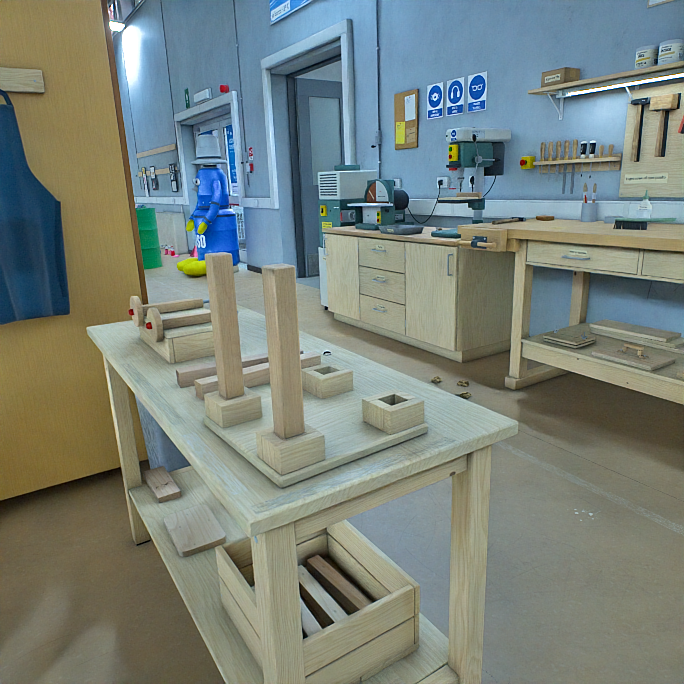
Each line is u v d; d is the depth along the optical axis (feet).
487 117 12.639
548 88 10.484
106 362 5.539
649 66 9.101
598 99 10.377
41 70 5.959
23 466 6.719
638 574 5.445
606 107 10.276
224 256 2.856
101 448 7.184
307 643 3.211
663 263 7.683
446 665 3.652
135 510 6.038
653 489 6.895
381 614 3.501
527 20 11.334
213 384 3.577
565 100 10.944
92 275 6.676
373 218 14.455
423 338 12.491
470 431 2.992
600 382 10.495
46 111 6.063
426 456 2.749
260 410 3.105
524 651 4.608
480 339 12.035
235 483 2.550
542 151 11.385
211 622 4.078
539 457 7.776
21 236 5.920
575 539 6.001
